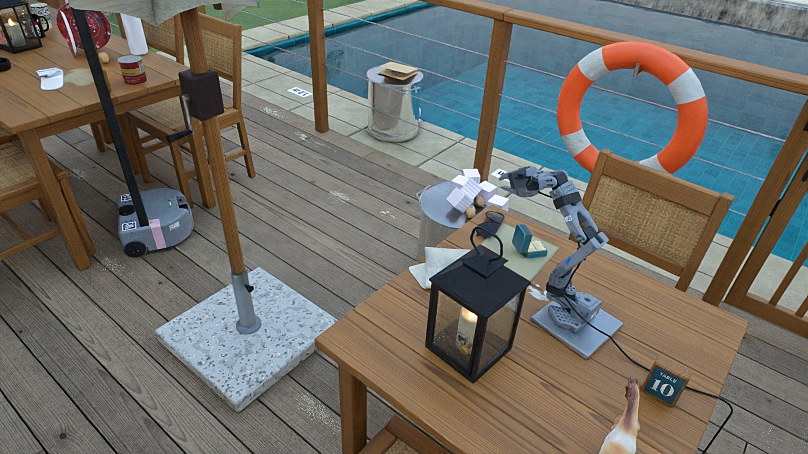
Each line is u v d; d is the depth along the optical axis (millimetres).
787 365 2158
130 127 2821
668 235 1666
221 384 1888
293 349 2029
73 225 2298
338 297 2359
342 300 2345
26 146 2031
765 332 2302
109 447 1748
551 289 1249
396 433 1340
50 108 2069
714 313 1313
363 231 2761
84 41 1942
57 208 2214
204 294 2337
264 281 2326
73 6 1108
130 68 2242
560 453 993
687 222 1619
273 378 1947
